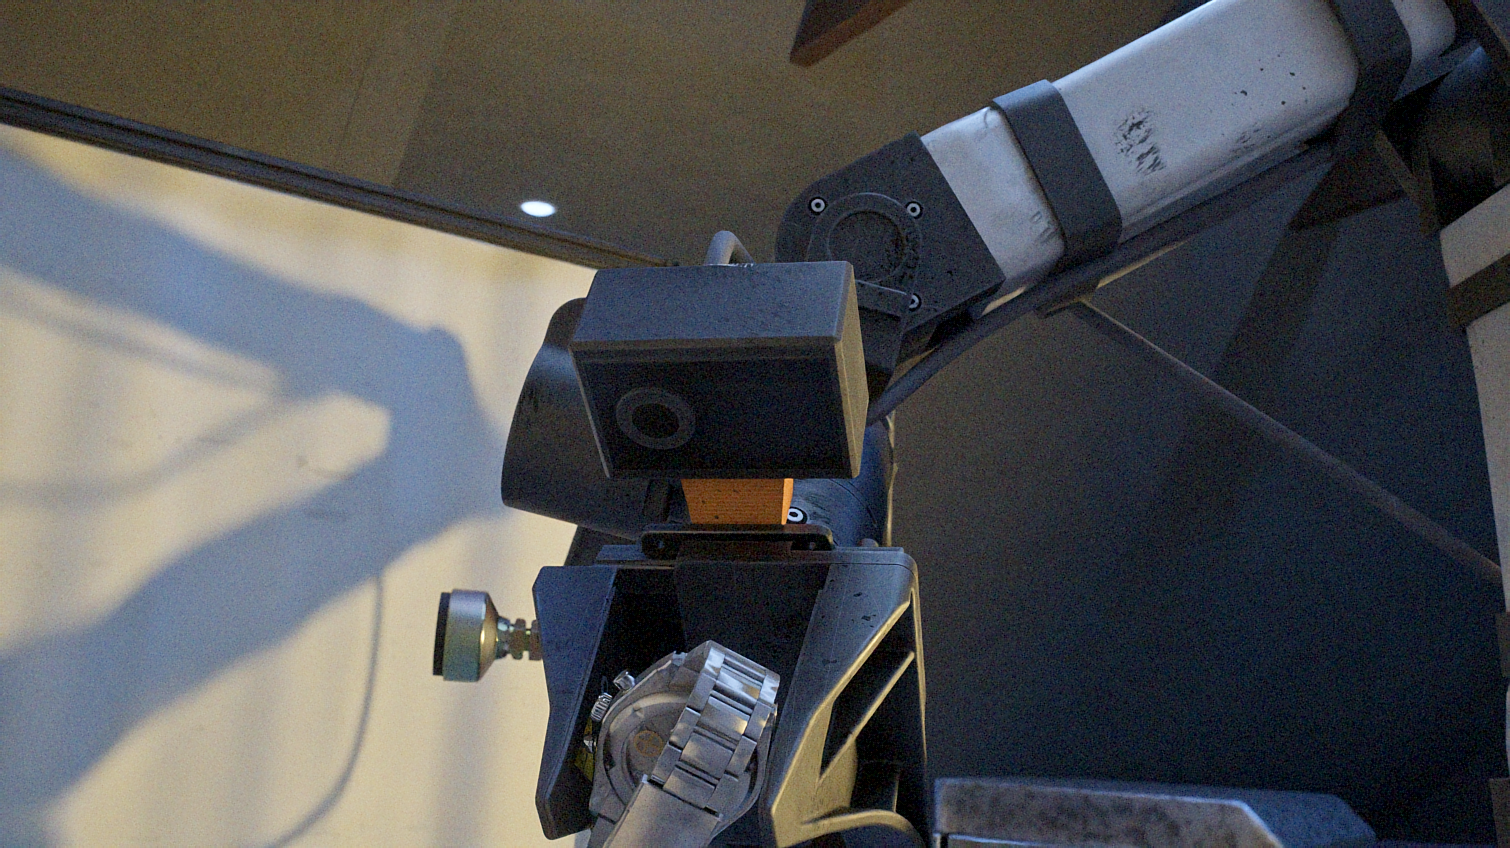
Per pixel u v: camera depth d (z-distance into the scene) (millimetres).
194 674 1022
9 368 970
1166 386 3281
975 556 3483
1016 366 3081
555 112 2621
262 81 2155
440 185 3017
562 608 341
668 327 334
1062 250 456
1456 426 3754
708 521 366
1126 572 3729
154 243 1036
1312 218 2997
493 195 3059
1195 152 465
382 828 1083
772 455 349
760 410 339
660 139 2718
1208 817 2212
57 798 941
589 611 339
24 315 981
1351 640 4344
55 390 991
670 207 3075
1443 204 510
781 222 446
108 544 985
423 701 1117
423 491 1137
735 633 361
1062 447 3310
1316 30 472
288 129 2218
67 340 1000
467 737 1121
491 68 2456
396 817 1091
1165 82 469
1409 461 3795
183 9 2049
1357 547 4000
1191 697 4272
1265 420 496
